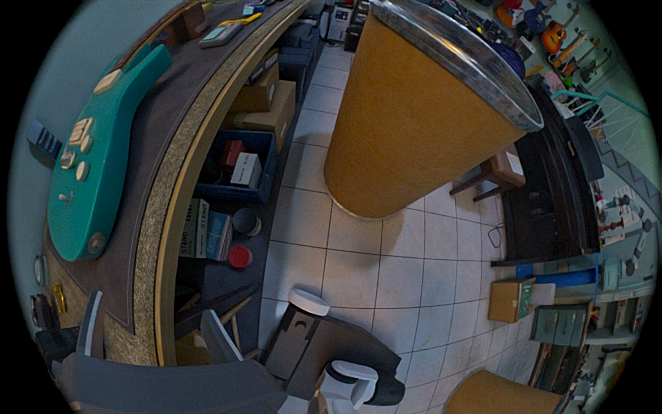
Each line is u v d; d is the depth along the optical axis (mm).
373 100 396
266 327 809
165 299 144
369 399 506
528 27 552
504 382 584
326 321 720
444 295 1019
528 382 889
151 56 122
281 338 647
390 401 488
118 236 129
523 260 848
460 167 437
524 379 901
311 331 672
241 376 58
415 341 912
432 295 1006
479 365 912
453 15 863
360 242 1013
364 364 687
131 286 120
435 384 836
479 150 344
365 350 707
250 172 777
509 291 908
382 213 932
